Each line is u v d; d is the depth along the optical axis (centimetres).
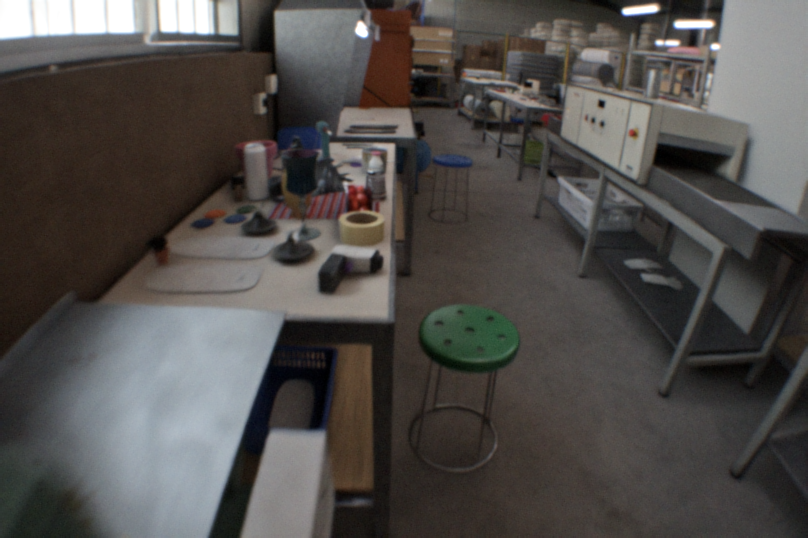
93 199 73.8
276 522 32.6
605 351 190.2
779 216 136.1
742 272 186.0
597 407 158.4
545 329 204.9
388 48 374.6
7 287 51.7
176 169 109.1
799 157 143.8
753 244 117.4
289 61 188.2
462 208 351.6
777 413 107.5
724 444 137.4
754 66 163.7
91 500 29.9
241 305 75.2
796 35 132.2
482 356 113.0
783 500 111.1
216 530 42.2
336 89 196.0
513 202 373.2
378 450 89.6
